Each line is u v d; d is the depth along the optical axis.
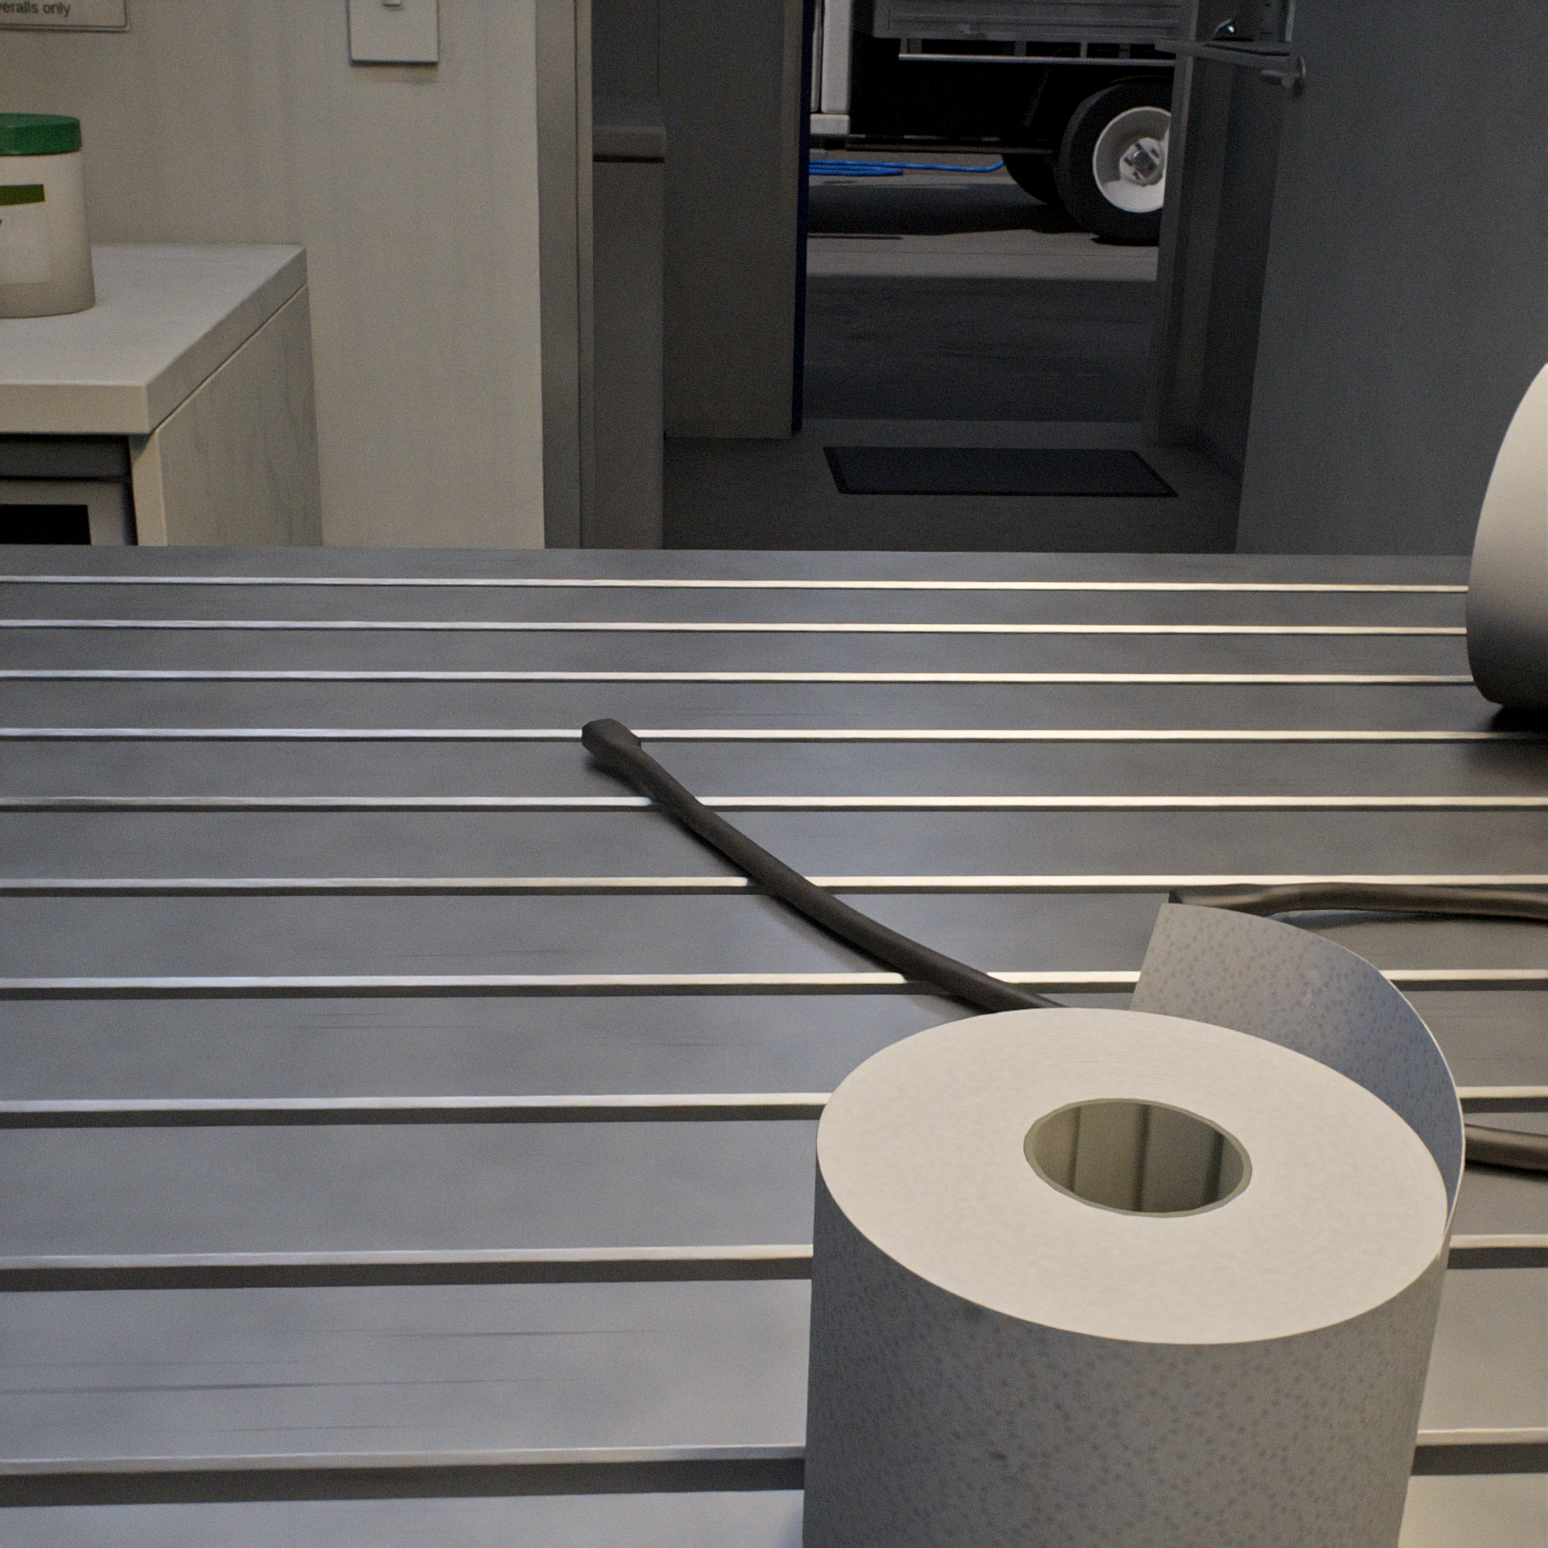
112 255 1.711
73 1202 0.402
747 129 5.071
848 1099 0.307
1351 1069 0.360
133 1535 0.318
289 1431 0.341
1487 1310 0.380
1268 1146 0.298
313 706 0.668
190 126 1.790
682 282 5.197
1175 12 8.849
